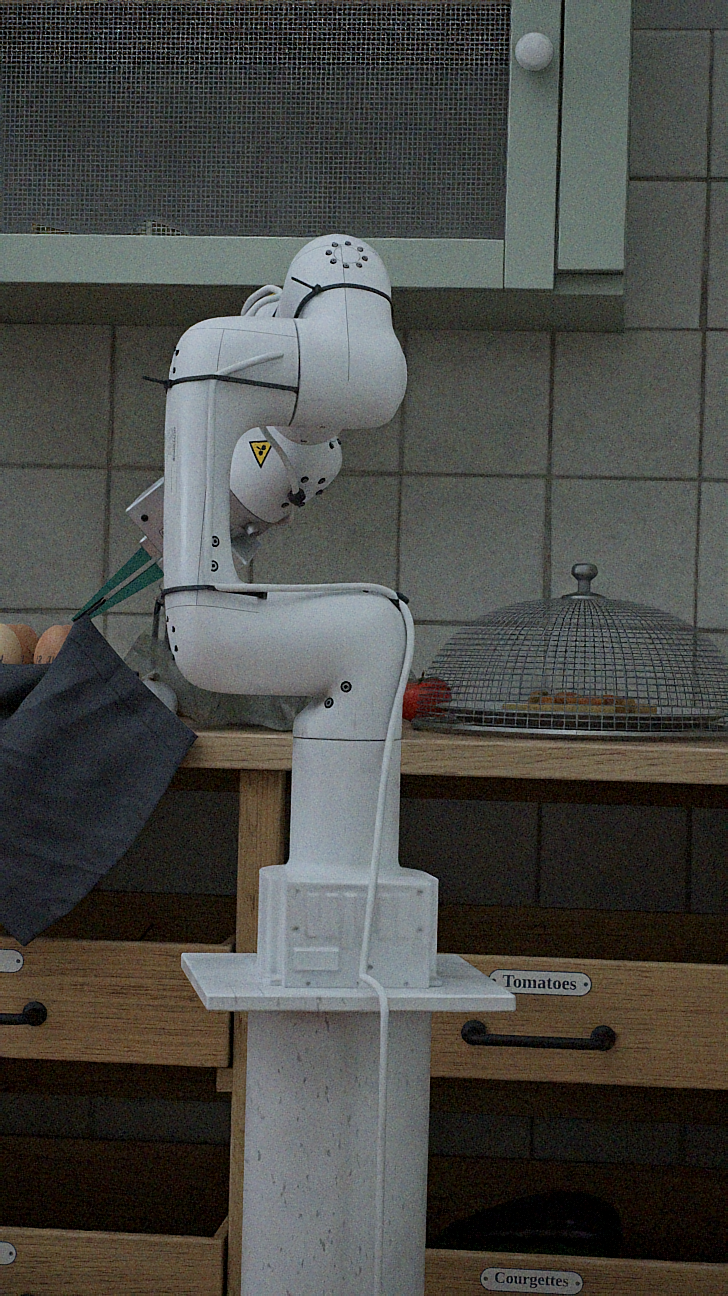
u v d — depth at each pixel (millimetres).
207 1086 2650
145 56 2621
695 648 2460
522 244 2318
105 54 2618
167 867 2675
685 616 2619
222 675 1842
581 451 2628
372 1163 1834
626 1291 2187
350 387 1877
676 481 2618
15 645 2362
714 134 2611
